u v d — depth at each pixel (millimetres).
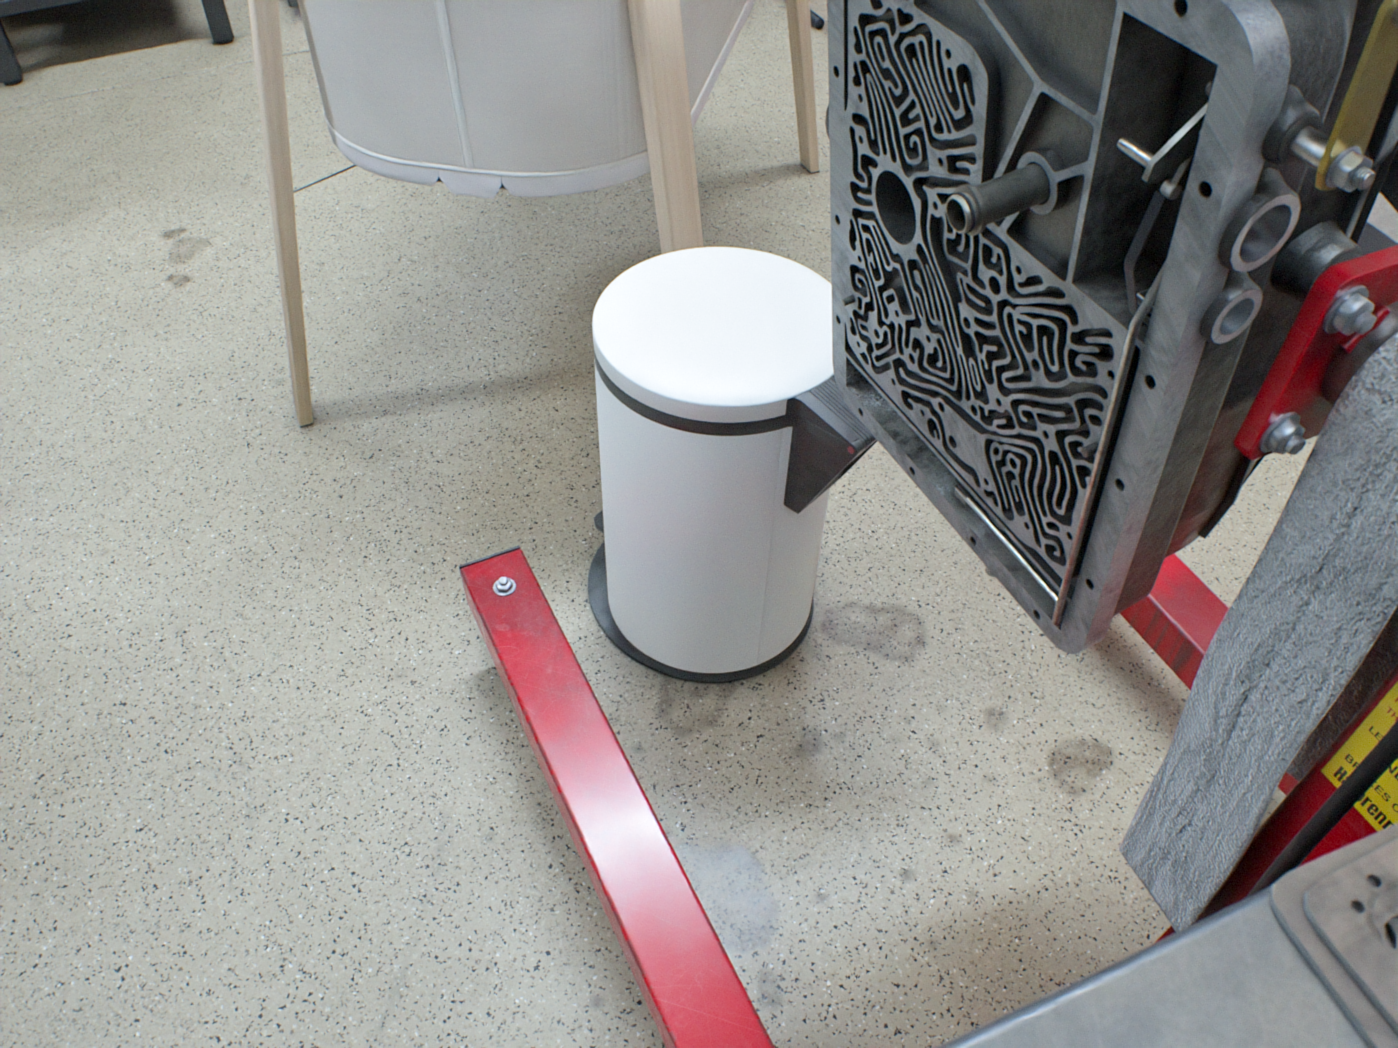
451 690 1288
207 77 2361
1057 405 617
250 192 2033
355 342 1726
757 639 1253
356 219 1966
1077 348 565
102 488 1511
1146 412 534
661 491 1076
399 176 1261
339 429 1590
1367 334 492
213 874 1133
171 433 1586
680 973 909
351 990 1054
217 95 2302
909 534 1452
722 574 1149
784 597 1220
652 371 995
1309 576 549
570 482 1517
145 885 1124
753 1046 870
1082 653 1323
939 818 1177
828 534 1452
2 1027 1024
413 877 1132
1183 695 1281
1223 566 1415
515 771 1216
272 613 1364
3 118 2252
